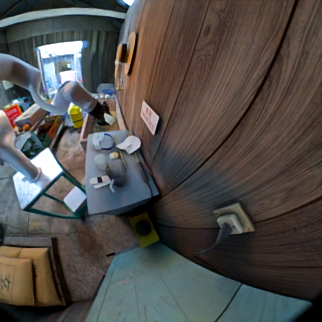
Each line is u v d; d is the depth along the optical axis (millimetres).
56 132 1259
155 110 403
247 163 118
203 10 75
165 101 326
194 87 201
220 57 116
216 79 144
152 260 303
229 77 119
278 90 50
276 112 62
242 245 82
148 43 334
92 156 530
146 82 435
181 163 299
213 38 105
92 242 537
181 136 282
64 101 221
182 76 227
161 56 281
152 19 247
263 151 90
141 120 581
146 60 398
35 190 217
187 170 276
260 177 93
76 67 4074
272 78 52
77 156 1298
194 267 153
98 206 336
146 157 605
